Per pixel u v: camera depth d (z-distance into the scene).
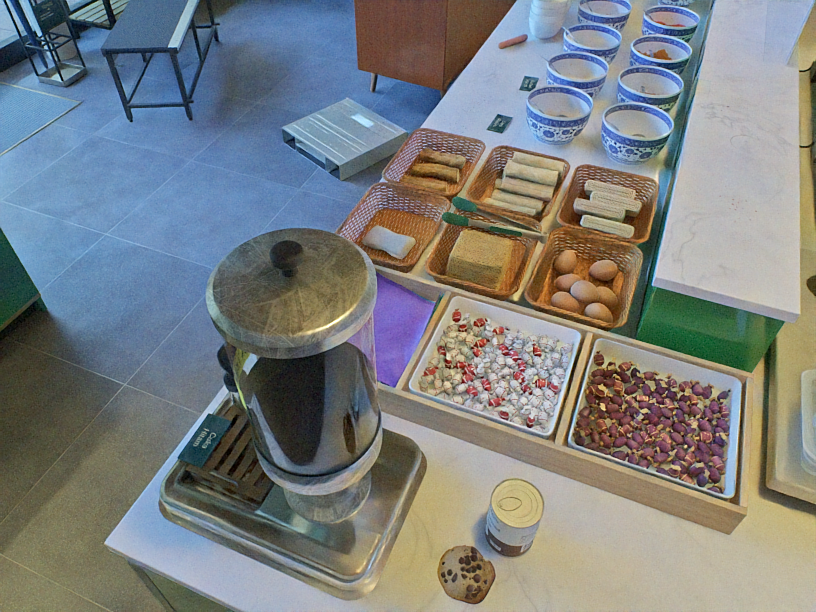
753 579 0.905
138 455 1.969
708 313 1.062
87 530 1.804
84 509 1.847
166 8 3.337
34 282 2.497
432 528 0.957
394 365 1.118
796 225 1.134
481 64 1.991
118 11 3.937
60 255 2.605
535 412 1.048
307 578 0.904
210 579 0.906
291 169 3.021
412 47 3.111
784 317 1.000
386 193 1.477
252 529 0.910
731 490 0.932
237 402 0.870
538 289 1.283
